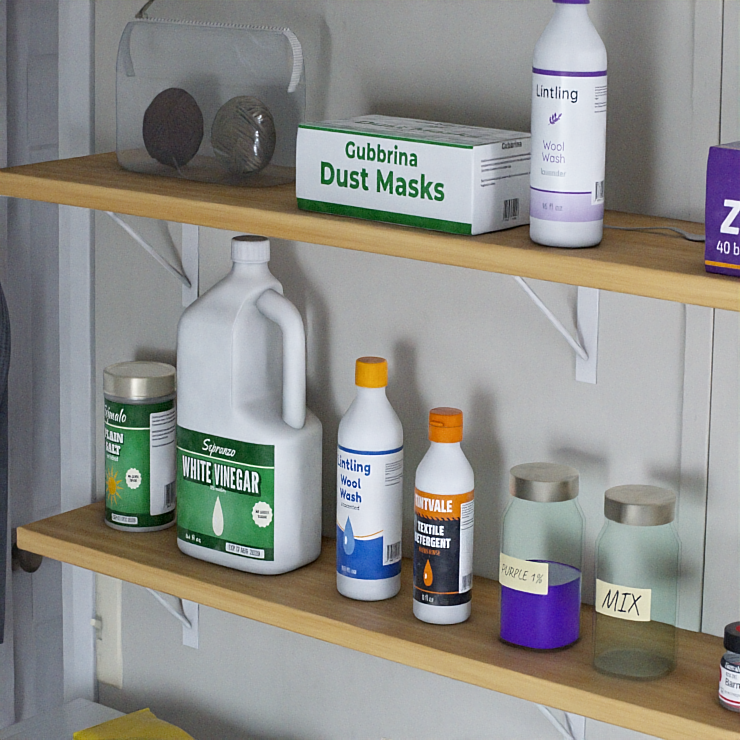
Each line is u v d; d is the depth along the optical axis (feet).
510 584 6.792
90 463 8.578
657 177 6.898
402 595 7.285
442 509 6.939
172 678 8.474
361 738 7.913
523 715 7.453
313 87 7.719
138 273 8.345
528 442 7.318
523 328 7.280
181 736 7.789
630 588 6.505
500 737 7.524
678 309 6.904
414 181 6.562
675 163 6.852
